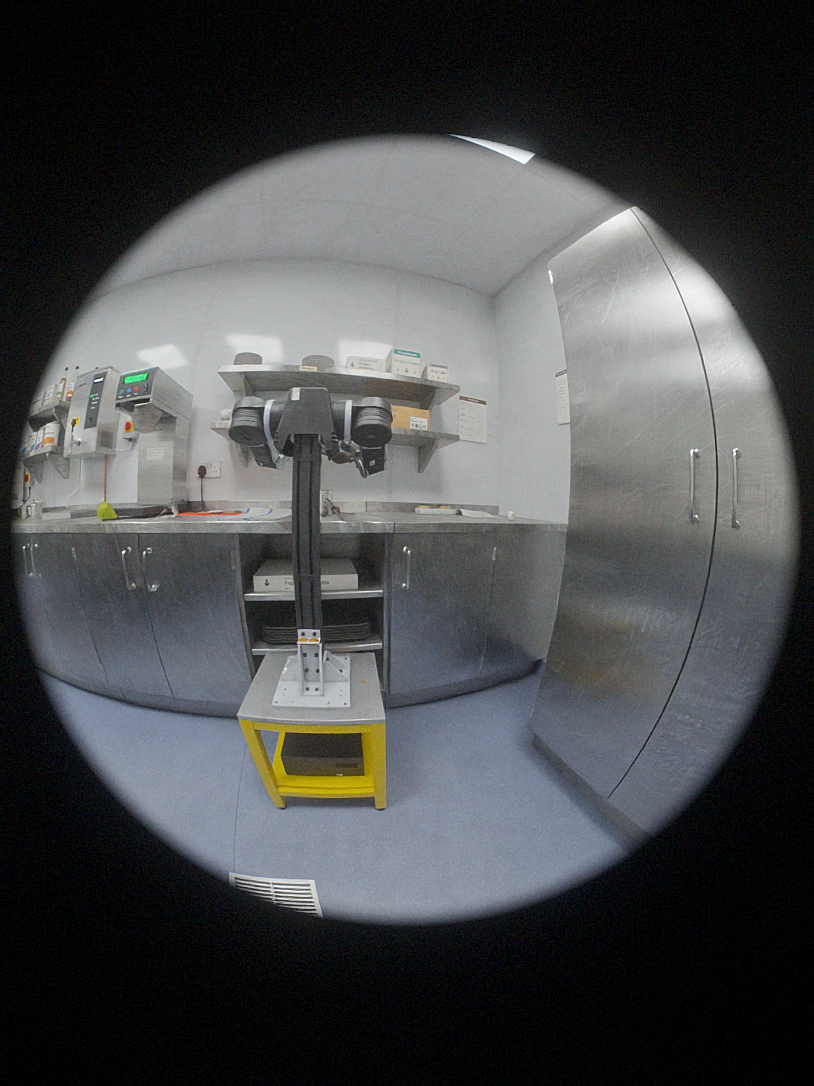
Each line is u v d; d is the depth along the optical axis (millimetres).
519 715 1103
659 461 477
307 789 587
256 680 661
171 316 1051
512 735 977
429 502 1708
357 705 620
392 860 436
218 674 866
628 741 463
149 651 765
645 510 524
